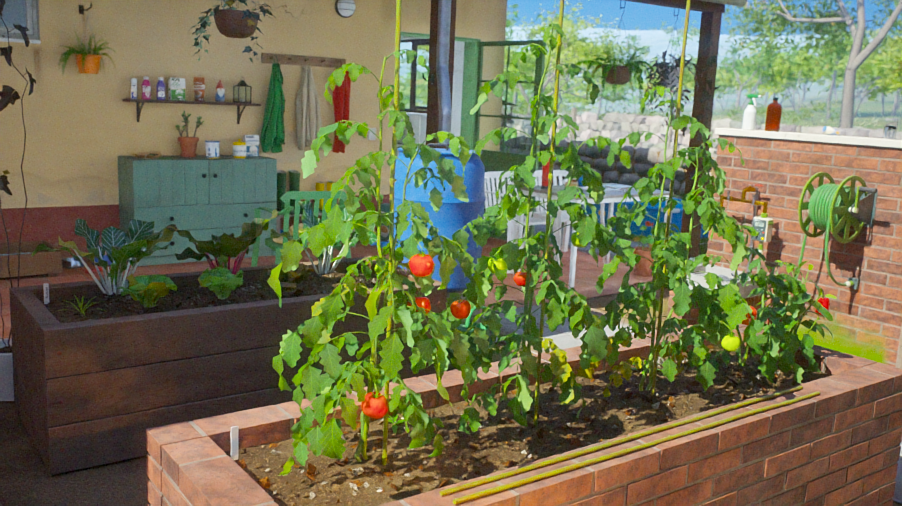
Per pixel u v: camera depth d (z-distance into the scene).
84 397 3.158
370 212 2.090
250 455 2.212
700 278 5.297
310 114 7.646
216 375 3.454
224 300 3.779
